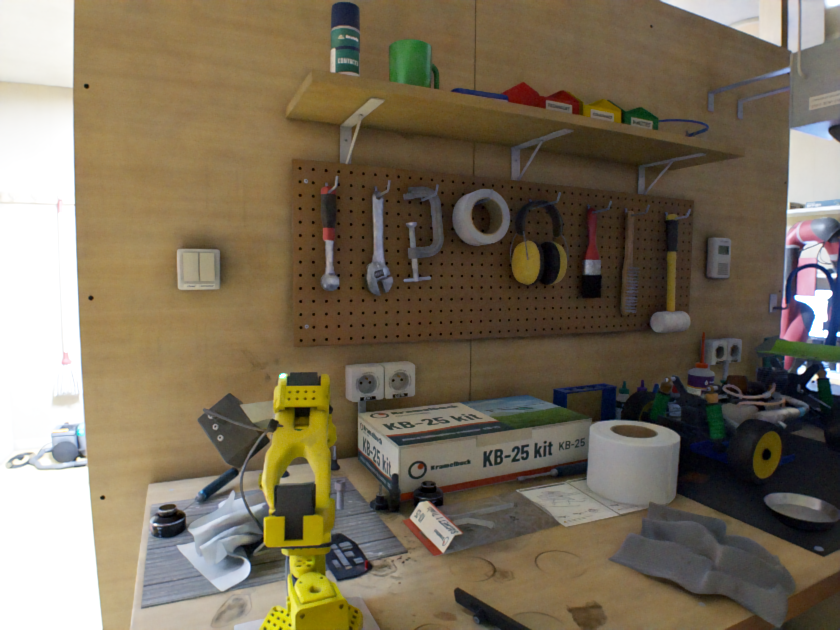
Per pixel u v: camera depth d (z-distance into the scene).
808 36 2.548
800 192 3.261
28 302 3.436
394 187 1.074
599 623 0.567
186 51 0.910
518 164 1.217
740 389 1.060
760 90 1.580
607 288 1.339
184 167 0.927
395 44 0.910
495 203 1.116
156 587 0.618
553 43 1.237
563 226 1.263
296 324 1.013
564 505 0.867
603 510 0.848
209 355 0.972
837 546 0.711
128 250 0.900
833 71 1.153
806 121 1.217
